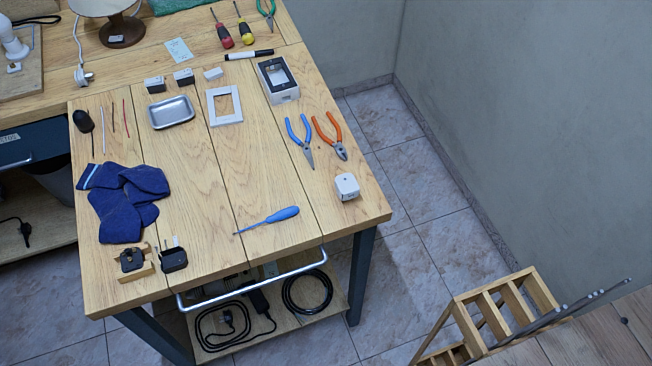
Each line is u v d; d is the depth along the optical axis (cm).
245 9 138.2
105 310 87.8
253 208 99.7
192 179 103.8
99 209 98.2
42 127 121.3
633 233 120.3
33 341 169.1
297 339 170.5
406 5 203.3
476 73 168.0
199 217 98.4
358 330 172.4
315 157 107.4
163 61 125.4
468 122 183.8
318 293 157.6
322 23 196.8
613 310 85.4
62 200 170.4
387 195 205.6
